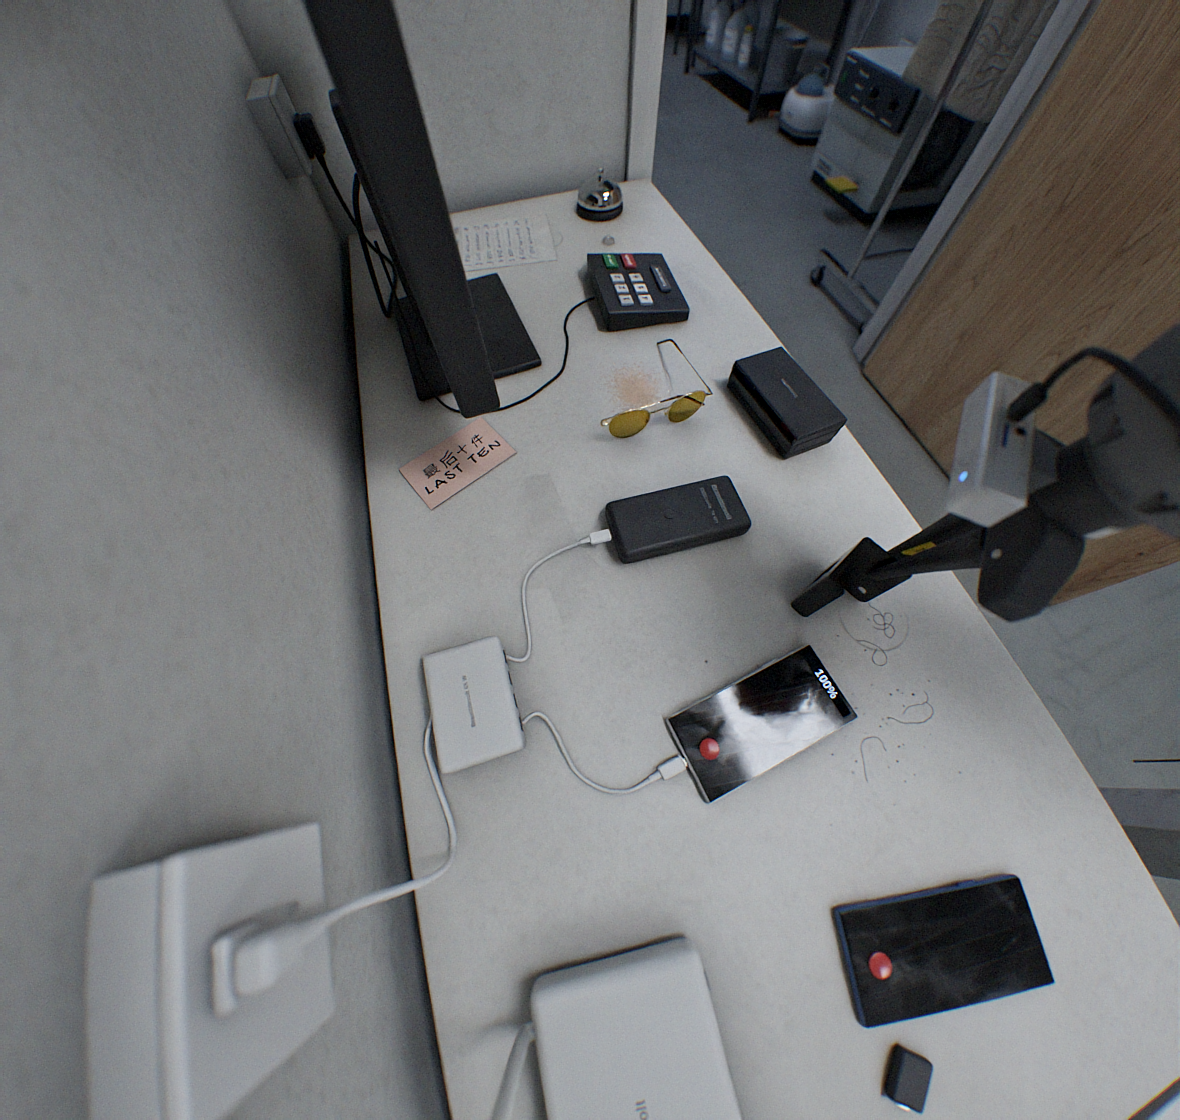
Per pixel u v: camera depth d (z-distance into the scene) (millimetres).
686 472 472
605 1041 245
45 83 187
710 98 2783
